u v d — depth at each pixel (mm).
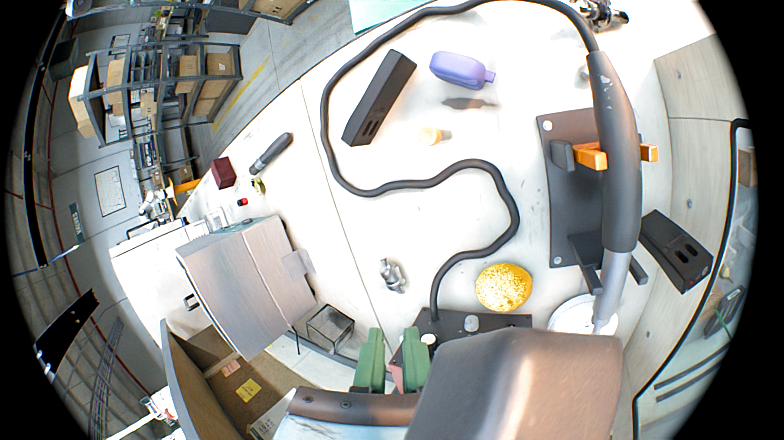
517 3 130
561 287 201
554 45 131
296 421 52
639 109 97
